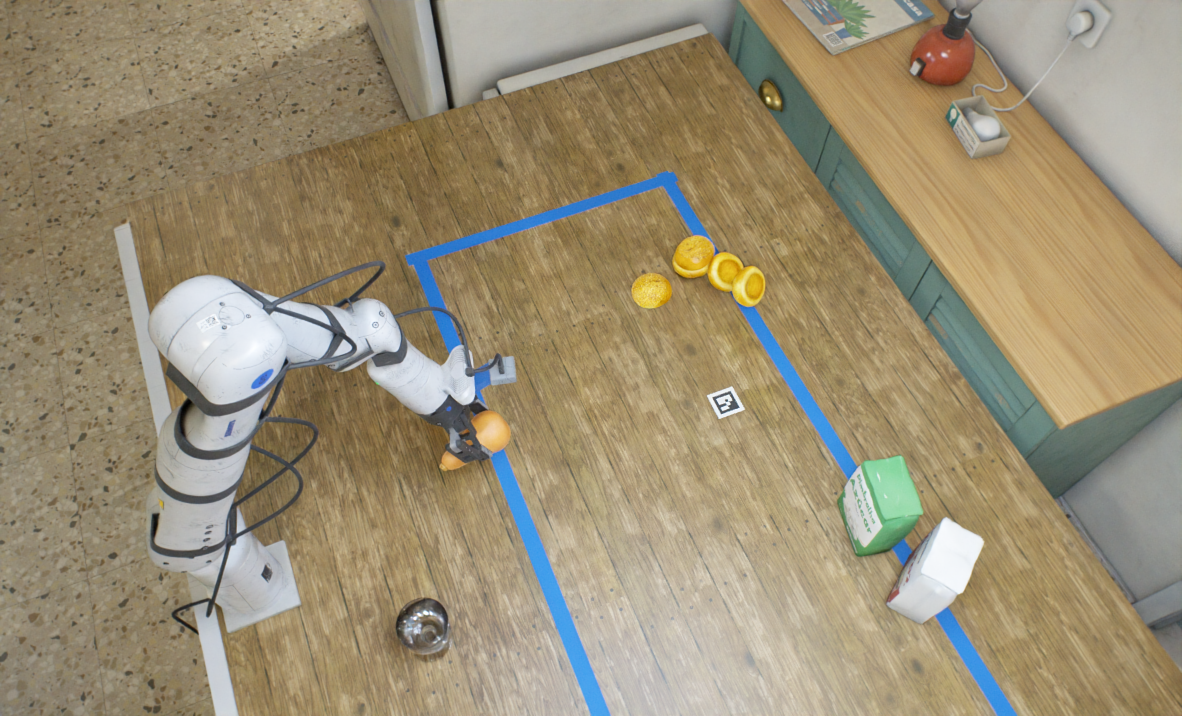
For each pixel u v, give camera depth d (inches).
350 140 74.44
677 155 73.73
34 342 103.57
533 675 53.03
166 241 69.11
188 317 31.65
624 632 54.28
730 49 90.94
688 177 72.55
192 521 41.12
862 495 53.67
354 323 42.38
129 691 84.38
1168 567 80.71
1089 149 73.58
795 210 70.82
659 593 55.47
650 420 61.48
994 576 56.08
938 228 70.23
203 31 129.92
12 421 98.49
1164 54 64.70
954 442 60.70
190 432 35.71
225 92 123.81
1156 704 52.33
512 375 49.57
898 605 53.92
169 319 31.71
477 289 66.98
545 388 62.73
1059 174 73.01
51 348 103.17
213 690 52.72
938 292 71.26
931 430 61.15
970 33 81.13
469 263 68.19
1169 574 80.89
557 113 76.09
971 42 76.08
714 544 57.06
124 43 128.60
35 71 125.69
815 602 55.23
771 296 66.70
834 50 79.73
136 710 83.54
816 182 72.26
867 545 54.50
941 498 58.68
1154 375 63.63
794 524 57.75
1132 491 81.72
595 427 61.20
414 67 101.54
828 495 58.76
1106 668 53.31
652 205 71.09
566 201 71.28
